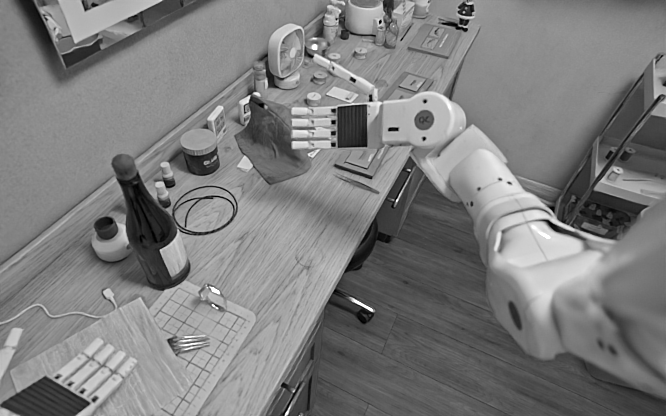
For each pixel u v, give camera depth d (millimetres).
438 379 1473
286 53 1159
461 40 1504
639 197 1488
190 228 862
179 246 724
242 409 626
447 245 1888
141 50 825
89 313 724
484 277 1776
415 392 1440
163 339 677
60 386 538
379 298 1688
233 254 821
